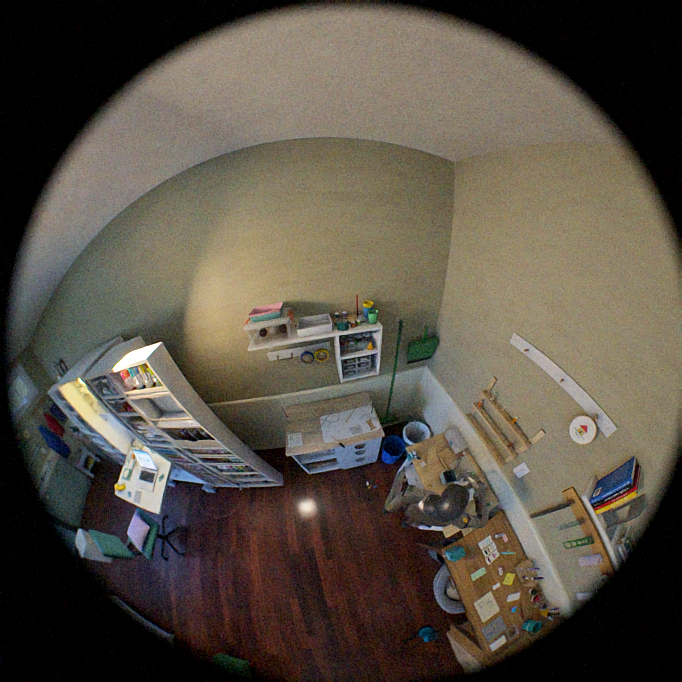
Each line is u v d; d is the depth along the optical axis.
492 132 0.223
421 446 1.099
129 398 0.424
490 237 0.629
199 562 0.498
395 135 0.445
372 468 1.609
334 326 0.971
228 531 0.909
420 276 1.030
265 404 1.369
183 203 0.453
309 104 0.229
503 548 0.366
